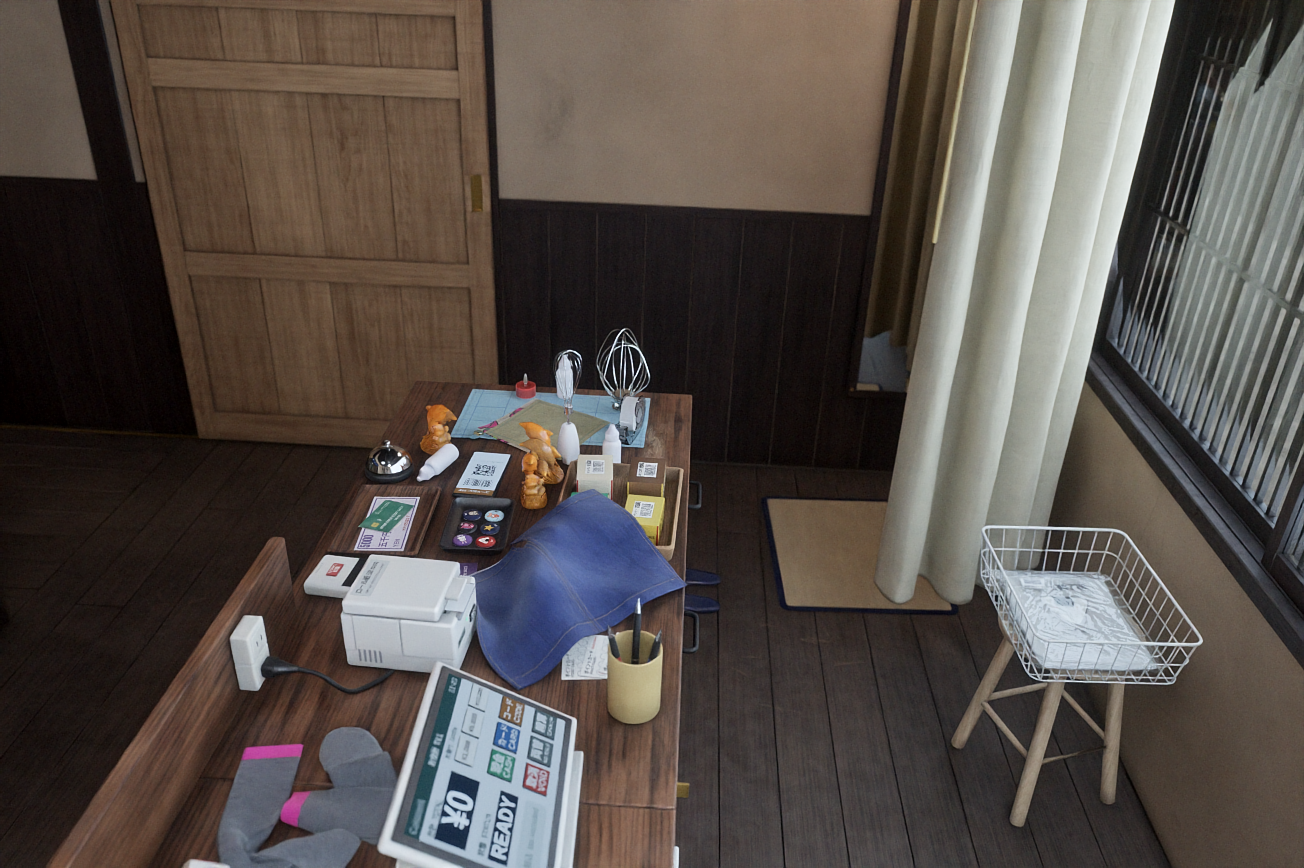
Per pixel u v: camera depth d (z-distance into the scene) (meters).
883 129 3.020
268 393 3.559
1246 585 1.925
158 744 1.076
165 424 3.669
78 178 3.260
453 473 1.795
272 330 3.444
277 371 3.516
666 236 3.235
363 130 3.108
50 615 2.775
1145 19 2.025
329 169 3.171
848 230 3.191
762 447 3.575
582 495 1.641
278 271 3.331
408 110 3.071
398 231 3.253
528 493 1.689
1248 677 1.912
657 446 1.904
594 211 3.209
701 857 2.147
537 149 3.132
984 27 1.961
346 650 1.334
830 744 2.442
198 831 1.111
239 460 3.534
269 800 1.147
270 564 1.347
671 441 1.923
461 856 0.988
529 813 1.071
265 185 3.207
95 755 2.342
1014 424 2.478
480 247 3.251
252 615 1.299
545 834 1.060
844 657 2.721
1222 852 1.969
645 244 3.252
